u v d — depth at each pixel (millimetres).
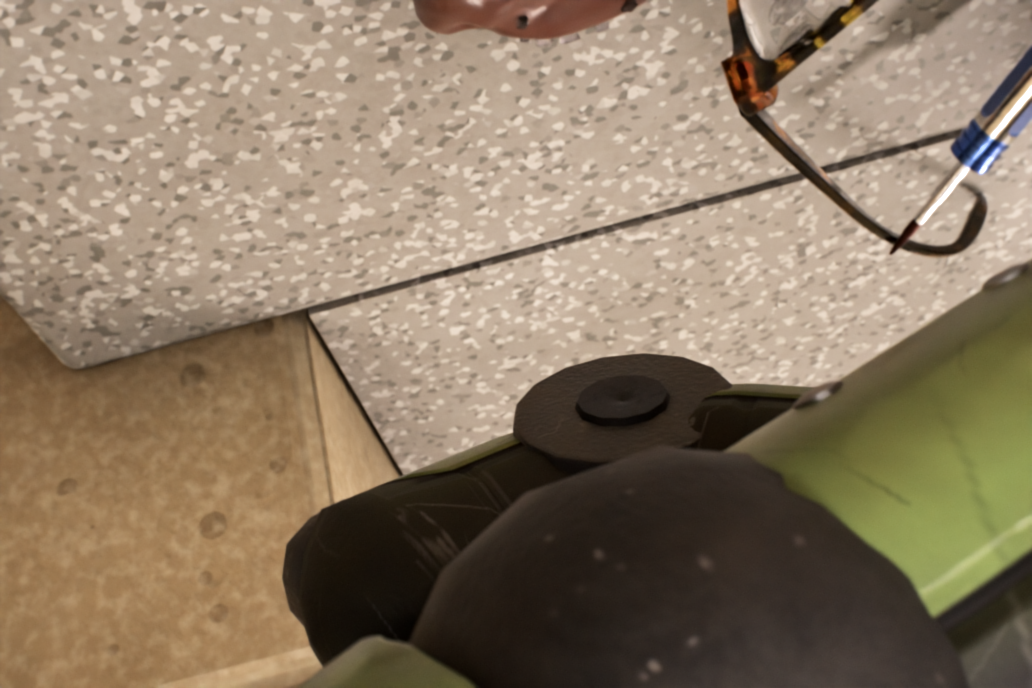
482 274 391
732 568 52
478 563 57
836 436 58
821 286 426
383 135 339
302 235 363
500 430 461
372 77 323
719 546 53
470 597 56
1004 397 58
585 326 421
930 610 54
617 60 332
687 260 403
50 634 365
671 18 324
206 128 326
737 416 98
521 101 338
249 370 388
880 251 417
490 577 56
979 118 341
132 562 370
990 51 354
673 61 336
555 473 98
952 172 350
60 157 325
